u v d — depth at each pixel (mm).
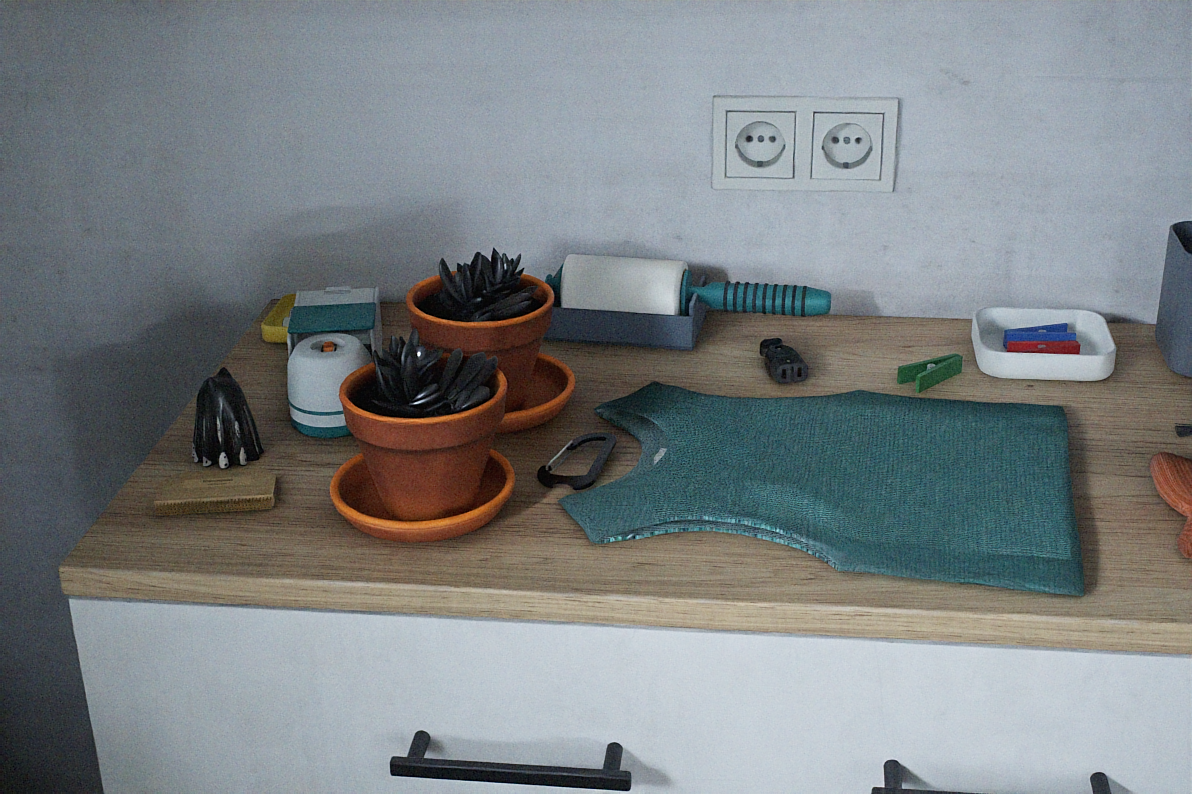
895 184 1358
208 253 1465
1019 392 1260
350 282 1459
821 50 1319
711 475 1127
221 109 1405
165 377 1525
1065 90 1308
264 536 1085
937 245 1376
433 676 1059
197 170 1432
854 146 1357
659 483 1117
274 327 1367
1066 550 1027
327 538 1081
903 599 1000
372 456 1057
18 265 1494
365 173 1413
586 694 1049
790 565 1038
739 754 1054
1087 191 1340
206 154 1424
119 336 1512
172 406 1537
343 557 1058
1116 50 1289
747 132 1364
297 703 1082
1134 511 1091
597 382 1292
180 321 1498
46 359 1533
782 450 1159
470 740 1077
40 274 1495
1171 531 1066
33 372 1541
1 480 1598
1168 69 1291
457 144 1391
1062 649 993
